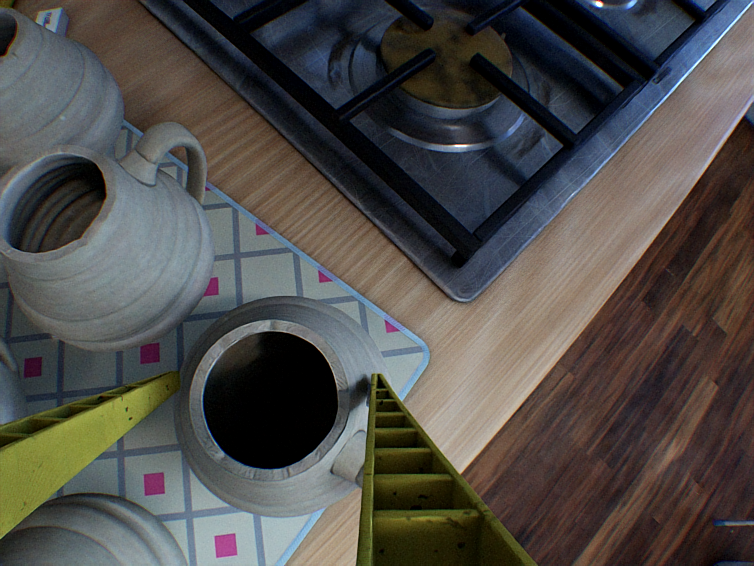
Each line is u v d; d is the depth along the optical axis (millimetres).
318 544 215
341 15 317
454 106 274
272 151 281
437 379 247
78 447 99
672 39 353
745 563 975
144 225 163
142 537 154
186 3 288
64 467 93
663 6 368
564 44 332
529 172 289
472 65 274
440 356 251
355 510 222
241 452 193
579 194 295
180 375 164
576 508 1076
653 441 1148
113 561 139
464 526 60
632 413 1167
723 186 1456
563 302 269
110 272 155
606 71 305
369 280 260
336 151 279
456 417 241
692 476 1128
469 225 271
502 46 293
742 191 1461
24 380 219
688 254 1347
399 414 108
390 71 276
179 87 291
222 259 251
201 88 292
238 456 191
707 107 339
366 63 300
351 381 142
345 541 216
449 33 289
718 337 1267
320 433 206
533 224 276
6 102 172
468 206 276
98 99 206
